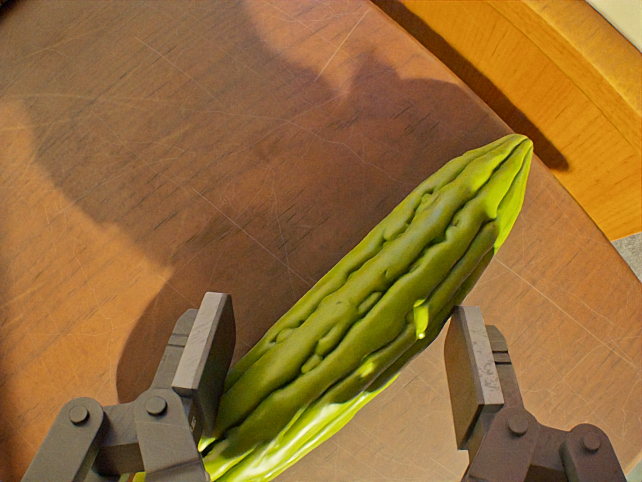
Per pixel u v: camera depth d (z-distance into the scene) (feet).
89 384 0.520
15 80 0.607
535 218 0.526
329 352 0.397
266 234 0.540
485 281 0.517
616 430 0.473
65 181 0.569
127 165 0.566
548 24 0.544
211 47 0.590
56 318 0.537
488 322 0.509
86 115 0.584
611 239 0.849
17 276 0.550
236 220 0.545
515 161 0.463
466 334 0.391
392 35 0.578
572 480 0.272
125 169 0.565
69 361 0.526
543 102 0.753
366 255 0.426
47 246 0.554
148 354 0.523
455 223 0.425
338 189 0.545
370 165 0.548
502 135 0.546
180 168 0.561
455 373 0.408
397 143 0.551
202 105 0.574
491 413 0.336
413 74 0.566
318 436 0.403
